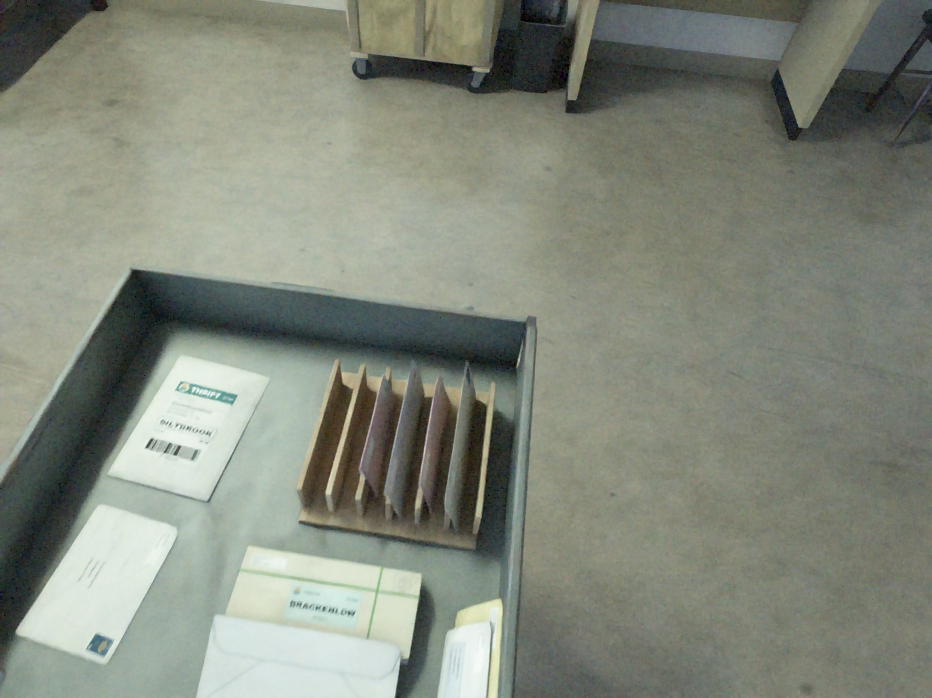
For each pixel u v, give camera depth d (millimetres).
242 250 2277
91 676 785
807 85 2756
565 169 2658
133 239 2284
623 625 1562
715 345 2118
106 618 824
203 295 1070
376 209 2447
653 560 1665
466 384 961
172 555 880
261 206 2425
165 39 3138
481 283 2237
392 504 868
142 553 877
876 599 1633
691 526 1727
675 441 1886
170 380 1043
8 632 810
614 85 3080
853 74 3101
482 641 765
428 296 2187
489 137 2769
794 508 1775
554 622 1558
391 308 1029
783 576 1657
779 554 1692
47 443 883
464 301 2181
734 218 2520
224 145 2643
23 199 2383
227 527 908
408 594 831
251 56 3080
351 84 2972
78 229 2301
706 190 2619
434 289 2208
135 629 820
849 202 2618
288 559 851
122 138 2638
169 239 2293
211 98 2847
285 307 1065
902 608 1622
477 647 767
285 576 836
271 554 854
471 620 811
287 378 1067
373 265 2264
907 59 2817
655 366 2052
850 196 2642
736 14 2928
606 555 1666
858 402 2006
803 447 1896
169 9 3313
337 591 829
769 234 2472
